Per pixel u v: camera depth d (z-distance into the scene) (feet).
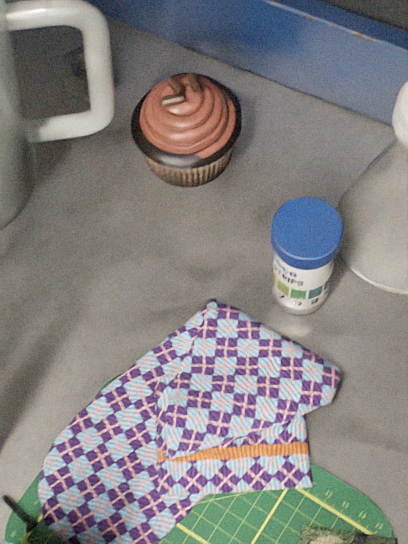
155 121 2.062
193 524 1.890
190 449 1.876
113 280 2.104
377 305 2.066
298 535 1.877
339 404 1.984
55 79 2.310
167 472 1.908
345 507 1.895
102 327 2.063
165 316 2.069
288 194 2.175
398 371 2.008
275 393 1.910
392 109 2.182
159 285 2.097
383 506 1.903
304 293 1.961
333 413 1.978
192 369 1.944
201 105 2.046
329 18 2.052
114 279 2.105
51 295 2.095
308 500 1.902
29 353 2.045
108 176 2.205
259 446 1.925
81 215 2.168
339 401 1.987
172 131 2.049
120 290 2.095
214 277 2.101
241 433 1.893
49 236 2.150
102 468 1.925
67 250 2.135
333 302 2.071
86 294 2.093
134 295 2.090
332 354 2.026
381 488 1.917
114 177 2.203
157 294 2.089
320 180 2.186
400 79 2.090
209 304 2.021
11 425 1.986
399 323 2.049
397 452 1.944
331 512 1.892
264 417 1.897
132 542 1.869
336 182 2.183
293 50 2.166
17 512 1.896
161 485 1.901
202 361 1.956
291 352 1.960
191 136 2.046
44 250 2.137
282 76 2.258
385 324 2.049
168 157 2.077
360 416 1.974
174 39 2.325
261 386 1.916
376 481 1.922
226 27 2.204
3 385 2.019
